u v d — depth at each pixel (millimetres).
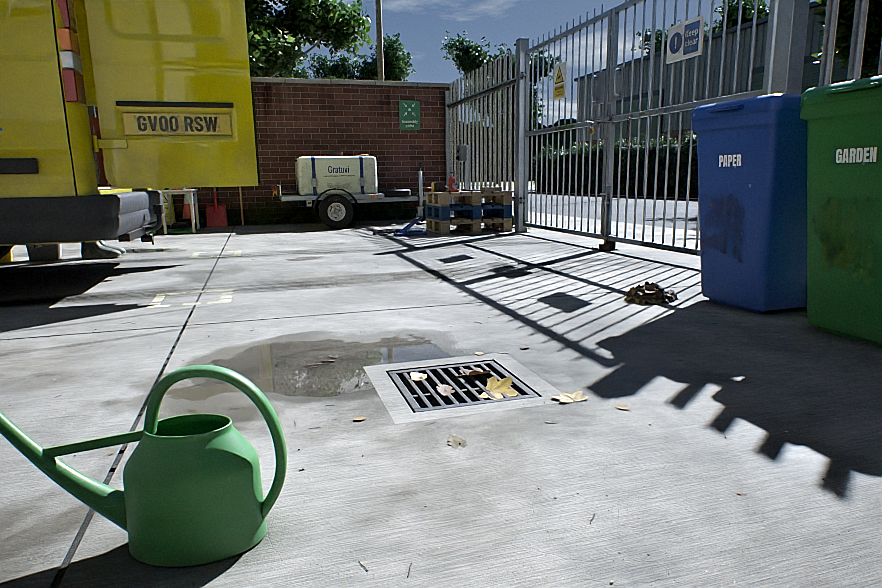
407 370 1877
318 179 7312
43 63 2762
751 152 2424
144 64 3051
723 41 3483
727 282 2654
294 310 2762
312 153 8222
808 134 2172
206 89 3145
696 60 3707
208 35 3112
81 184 2903
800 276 2519
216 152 3215
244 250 5173
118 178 3104
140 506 923
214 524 933
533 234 6160
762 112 2327
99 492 959
